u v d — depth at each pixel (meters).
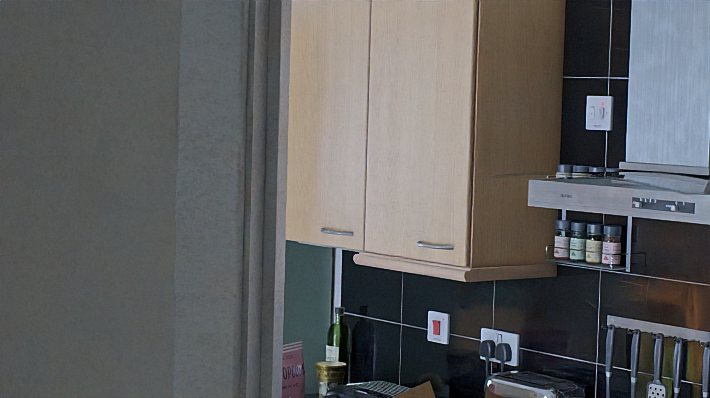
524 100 4.369
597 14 4.337
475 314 4.733
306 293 5.201
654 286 4.199
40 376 1.536
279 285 1.528
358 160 4.629
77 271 1.521
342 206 4.690
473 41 4.252
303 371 4.658
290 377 4.596
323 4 4.744
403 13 4.463
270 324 1.517
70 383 1.529
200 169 1.470
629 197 3.748
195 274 1.476
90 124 1.509
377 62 4.554
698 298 4.087
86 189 1.514
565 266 4.446
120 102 1.501
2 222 1.537
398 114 4.487
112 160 1.506
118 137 1.503
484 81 4.281
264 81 1.498
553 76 4.425
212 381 1.478
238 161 1.461
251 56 1.468
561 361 4.464
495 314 4.667
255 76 1.472
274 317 1.517
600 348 4.350
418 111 4.421
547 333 4.505
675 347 4.067
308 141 4.812
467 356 4.763
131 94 1.498
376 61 4.558
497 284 4.658
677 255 4.137
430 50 4.378
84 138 1.512
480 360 4.719
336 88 4.703
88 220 1.515
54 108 1.517
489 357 4.645
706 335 4.063
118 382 1.517
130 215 1.505
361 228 4.624
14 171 1.531
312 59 4.790
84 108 1.510
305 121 4.822
